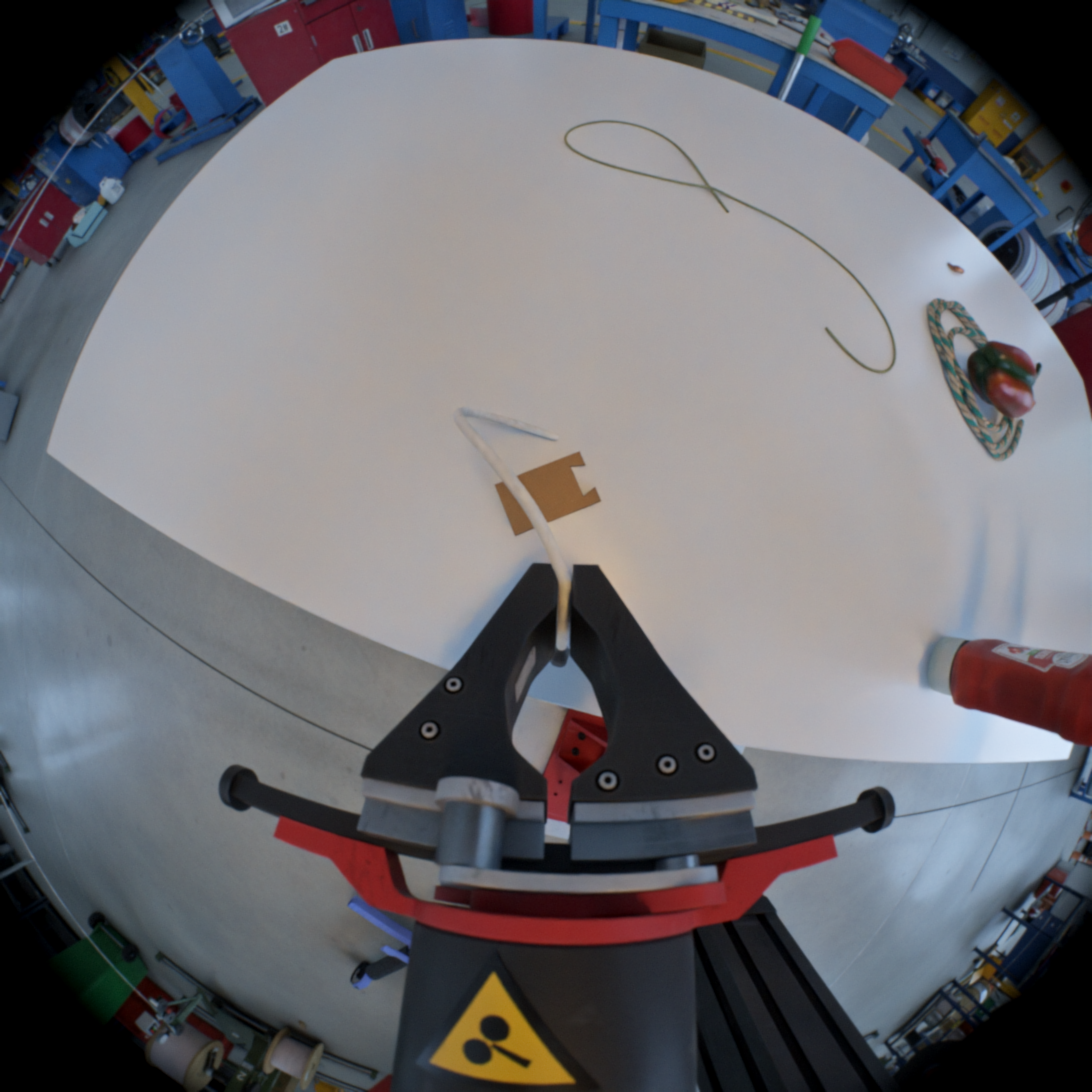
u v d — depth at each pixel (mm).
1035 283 497
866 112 277
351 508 204
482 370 209
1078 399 229
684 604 202
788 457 208
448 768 72
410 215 216
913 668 201
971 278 229
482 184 219
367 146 224
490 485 205
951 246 231
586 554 203
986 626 203
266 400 207
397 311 211
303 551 202
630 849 60
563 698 199
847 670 201
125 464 204
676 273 214
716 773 69
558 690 199
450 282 212
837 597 203
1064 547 210
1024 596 205
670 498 205
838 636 202
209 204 222
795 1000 74
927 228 231
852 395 211
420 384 208
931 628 203
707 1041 75
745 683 200
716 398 209
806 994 80
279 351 209
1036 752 194
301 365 209
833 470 208
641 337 211
